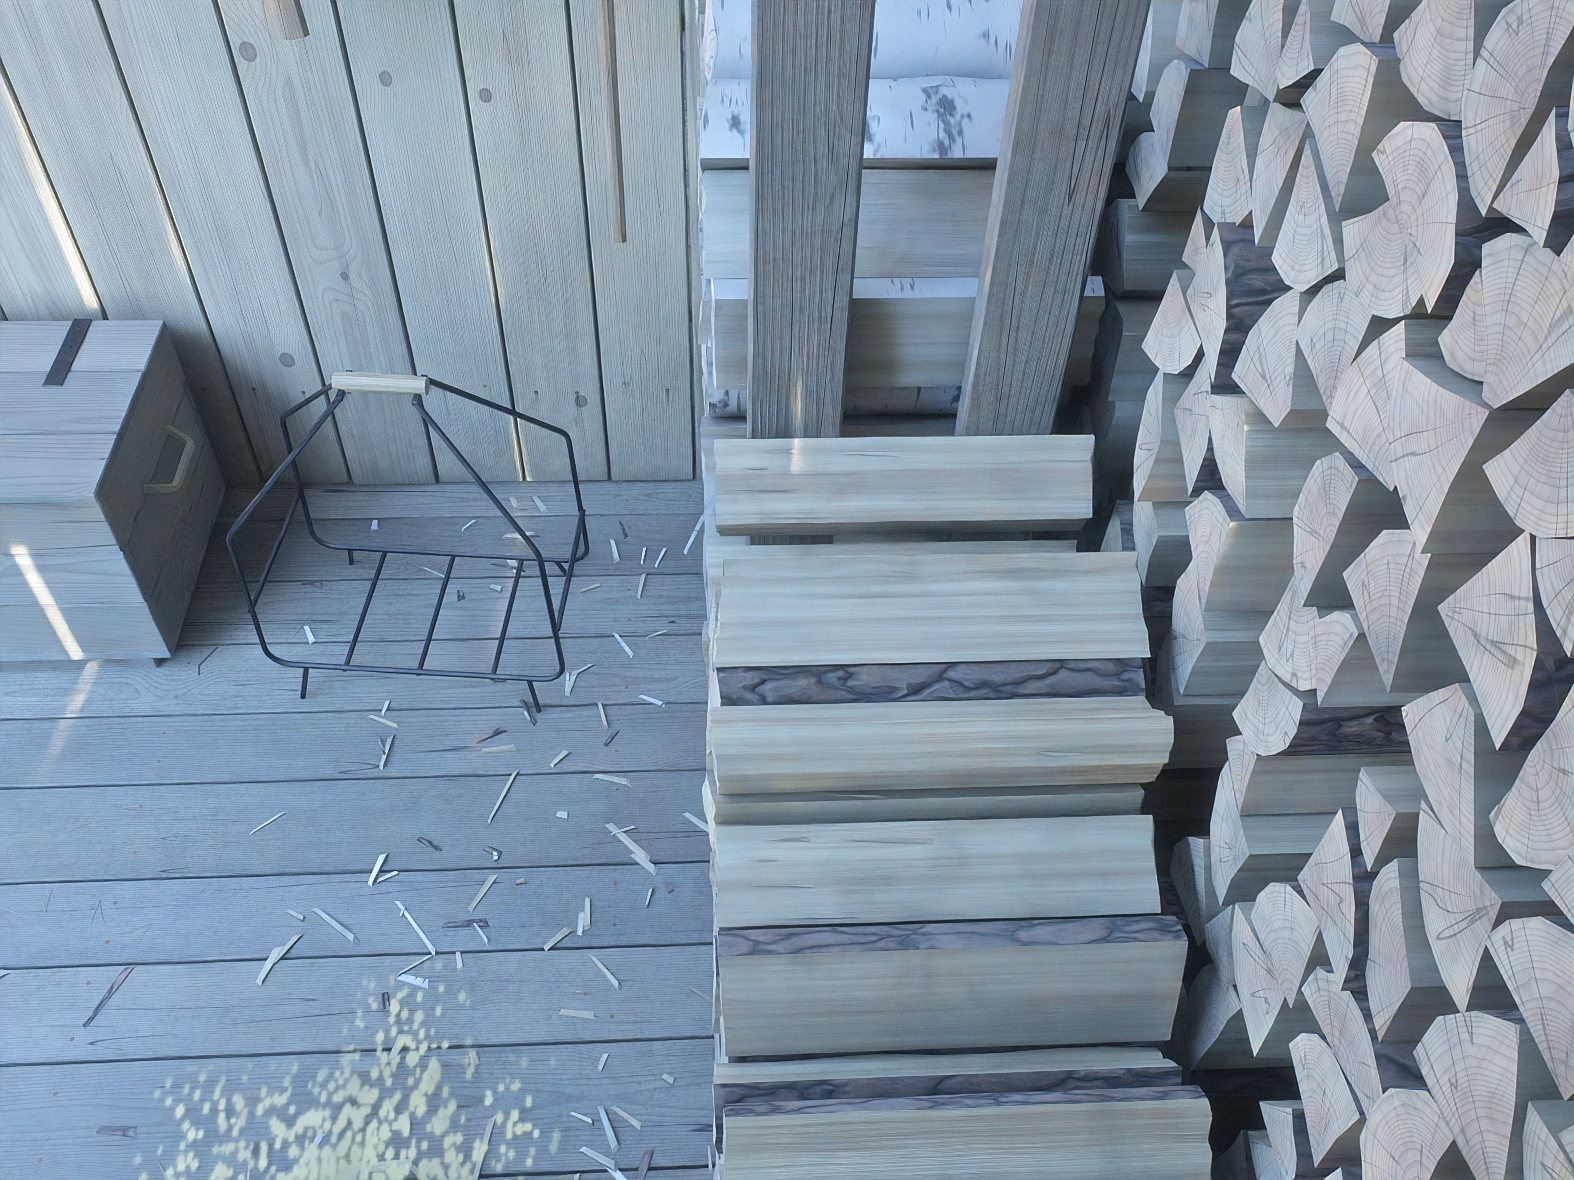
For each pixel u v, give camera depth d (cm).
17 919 167.2
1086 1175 84.7
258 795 179.8
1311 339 77.6
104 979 162.4
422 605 202.4
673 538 213.0
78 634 185.4
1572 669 56.4
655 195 182.0
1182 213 107.9
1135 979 90.5
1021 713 92.5
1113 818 94.7
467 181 179.1
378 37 164.5
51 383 178.3
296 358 198.6
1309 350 77.9
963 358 109.5
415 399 163.1
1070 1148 84.6
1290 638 81.2
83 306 190.3
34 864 172.2
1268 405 83.4
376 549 201.7
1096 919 90.7
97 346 183.8
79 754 183.3
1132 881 93.7
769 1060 94.0
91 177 176.1
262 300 191.0
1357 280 71.0
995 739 89.8
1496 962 59.9
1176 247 109.0
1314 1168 80.6
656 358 201.9
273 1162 149.0
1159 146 102.6
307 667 187.2
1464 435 60.6
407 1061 156.3
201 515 201.9
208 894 170.1
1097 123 91.1
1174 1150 84.9
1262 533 88.7
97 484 166.6
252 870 172.5
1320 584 76.4
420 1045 157.6
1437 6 63.6
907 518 108.7
